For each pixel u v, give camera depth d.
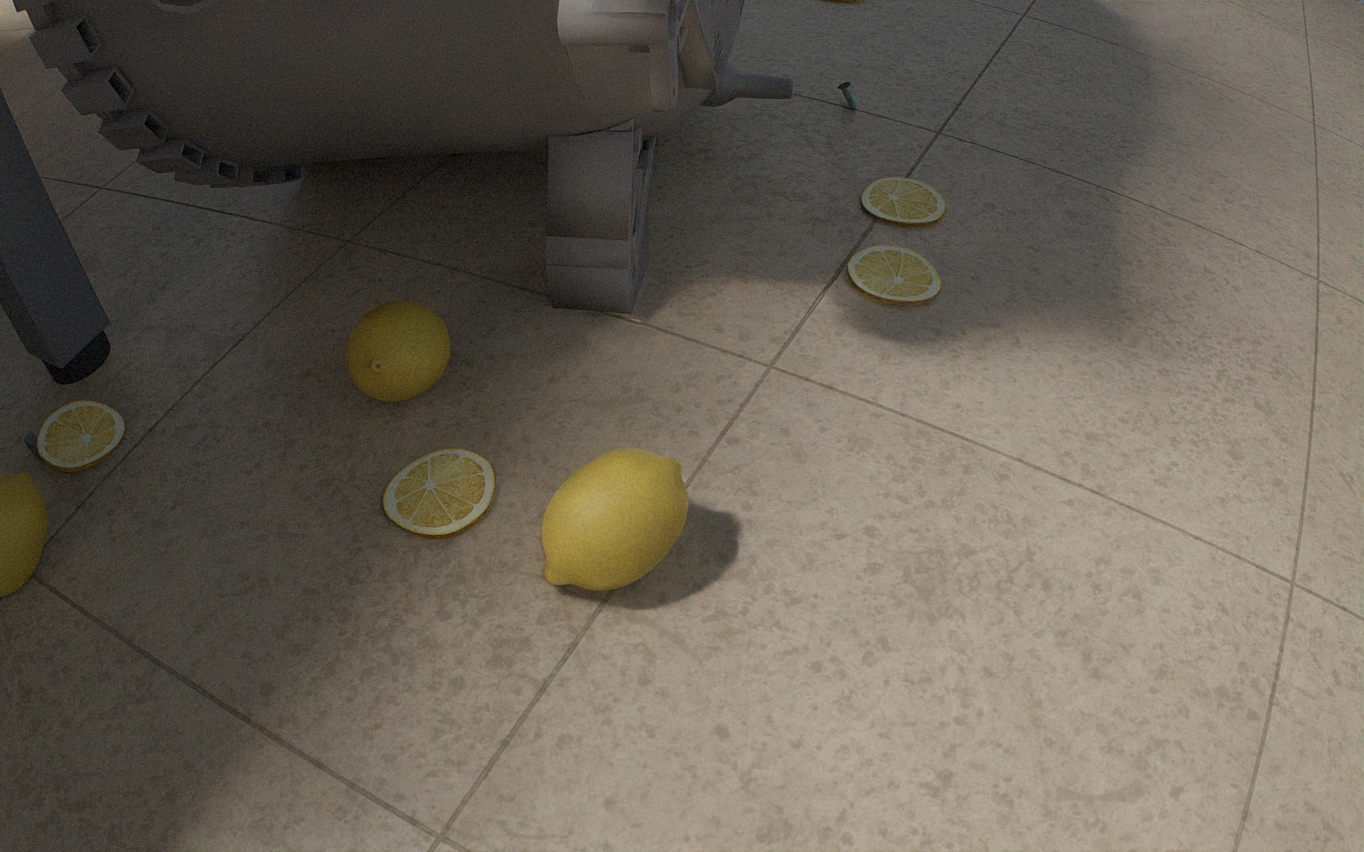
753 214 0.623
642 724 0.434
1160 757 0.405
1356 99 0.750
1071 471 0.493
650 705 0.439
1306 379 0.524
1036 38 0.776
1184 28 0.812
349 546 0.498
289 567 0.494
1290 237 0.605
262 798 0.427
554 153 0.523
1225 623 0.438
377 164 0.696
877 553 0.473
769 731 0.428
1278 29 0.837
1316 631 0.430
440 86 0.457
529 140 0.529
